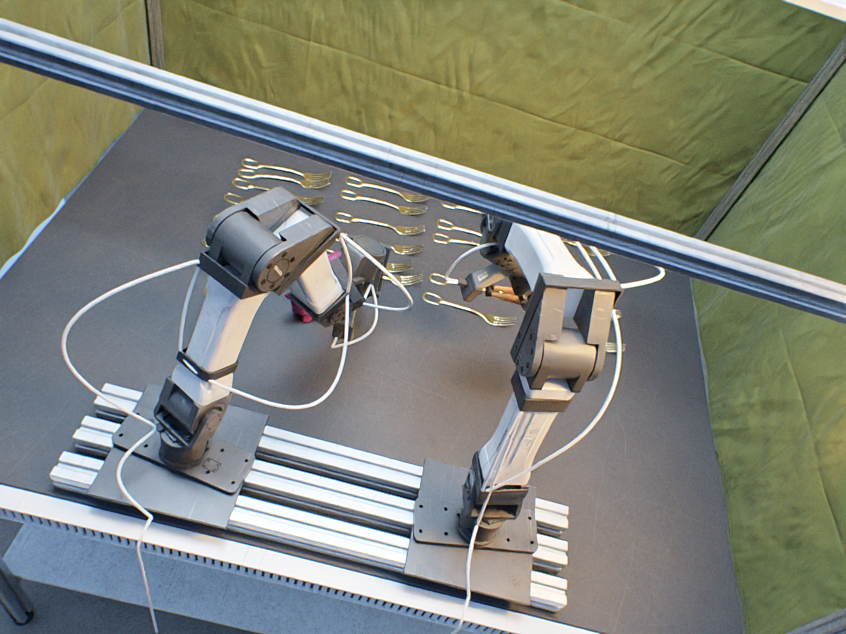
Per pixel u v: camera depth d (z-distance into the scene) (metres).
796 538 1.046
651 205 1.615
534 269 0.835
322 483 1.030
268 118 0.441
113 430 0.999
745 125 1.430
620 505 1.193
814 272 1.189
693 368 1.462
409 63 1.438
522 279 1.069
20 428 1.007
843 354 1.061
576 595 1.066
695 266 0.480
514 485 0.945
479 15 1.344
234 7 1.407
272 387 1.161
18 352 1.083
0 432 0.996
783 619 1.027
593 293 0.769
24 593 1.524
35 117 1.136
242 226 0.774
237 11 1.412
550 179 1.603
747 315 1.370
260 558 0.980
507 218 0.467
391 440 1.156
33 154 1.161
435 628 1.594
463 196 0.462
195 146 1.499
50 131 1.198
